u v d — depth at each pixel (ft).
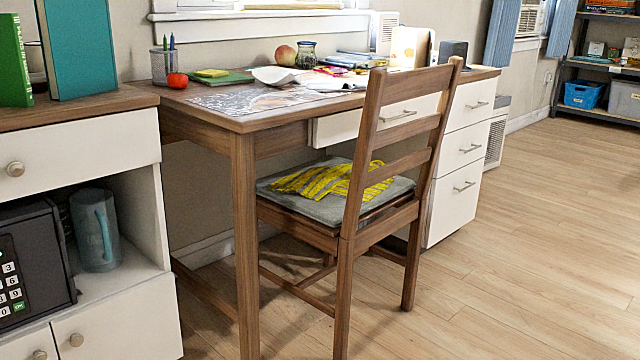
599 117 12.988
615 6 12.378
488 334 4.992
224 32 5.269
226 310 4.438
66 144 3.011
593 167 9.993
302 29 6.083
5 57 2.822
